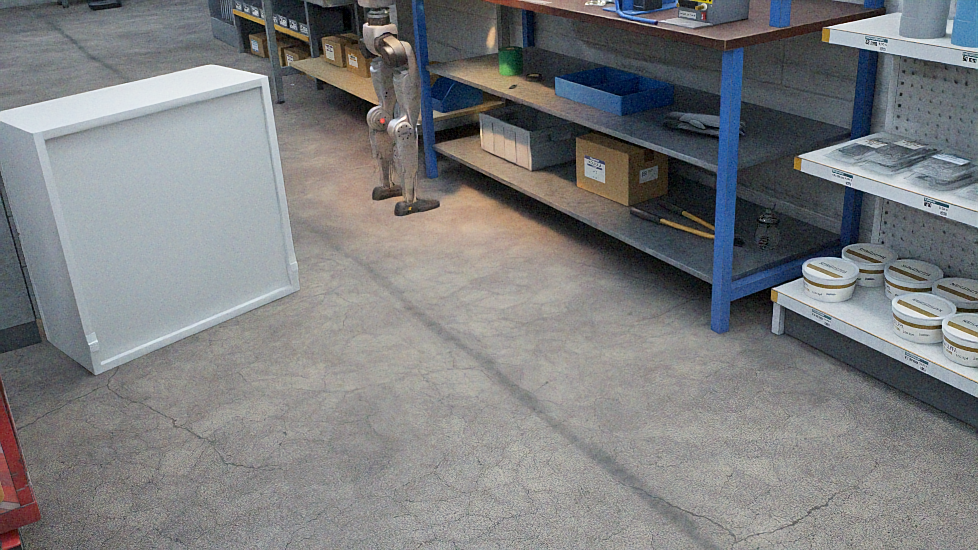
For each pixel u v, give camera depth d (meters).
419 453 2.483
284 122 5.506
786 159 3.344
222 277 3.212
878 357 2.646
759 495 2.251
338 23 6.164
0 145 2.861
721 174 2.766
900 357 2.535
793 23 2.708
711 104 3.403
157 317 3.076
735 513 2.198
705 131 3.049
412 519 2.245
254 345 3.072
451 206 4.111
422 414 2.649
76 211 2.800
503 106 4.726
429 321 3.152
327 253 3.722
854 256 2.880
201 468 2.479
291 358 2.980
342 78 5.407
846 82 3.043
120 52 7.739
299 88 6.246
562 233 3.767
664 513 2.212
